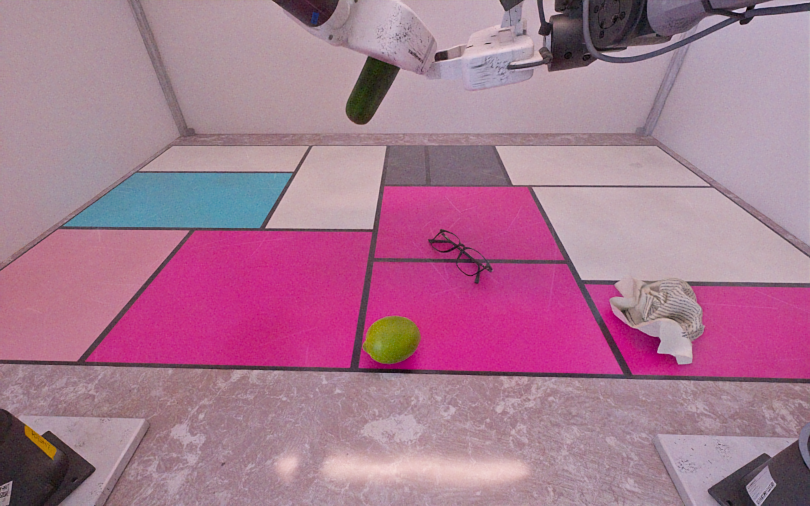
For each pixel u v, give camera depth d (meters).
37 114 0.681
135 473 0.357
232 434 0.386
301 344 0.476
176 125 1.079
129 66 0.899
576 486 0.342
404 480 0.348
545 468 0.355
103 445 0.364
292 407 0.408
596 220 0.698
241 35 0.944
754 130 0.730
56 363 0.458
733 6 0.276
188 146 1.029
